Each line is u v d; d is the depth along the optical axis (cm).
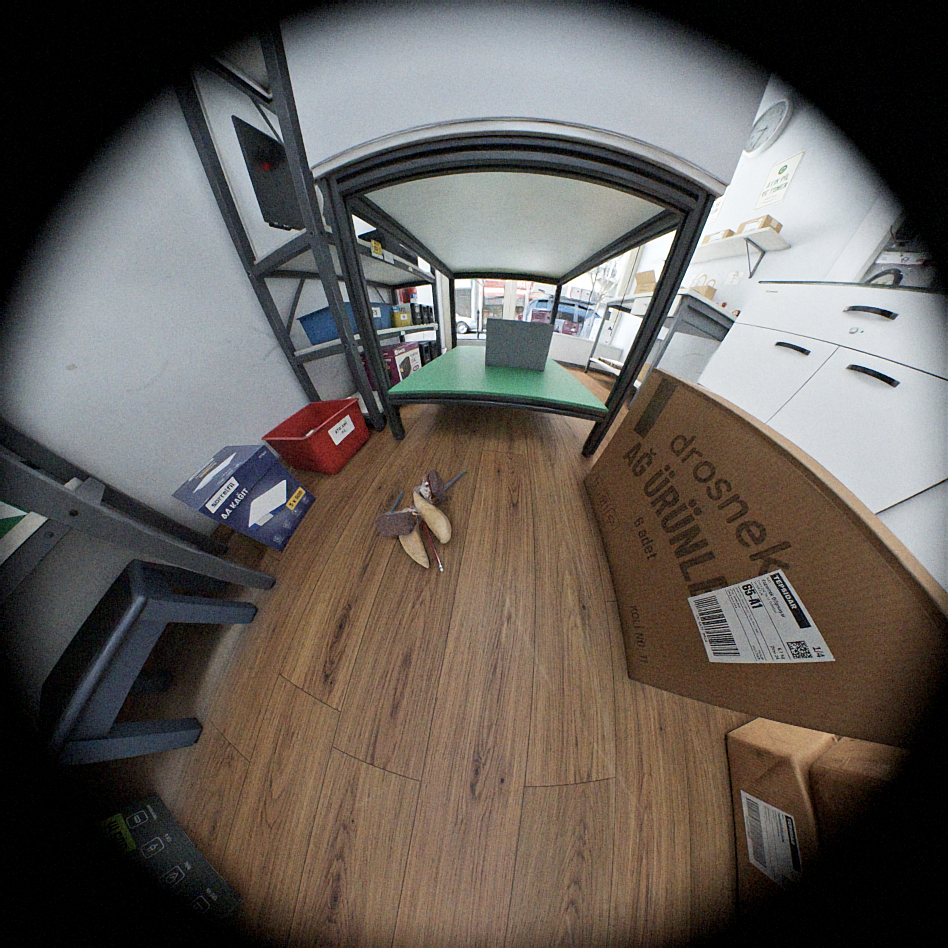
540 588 36.4
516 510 50.6
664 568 22.8
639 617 25.2
